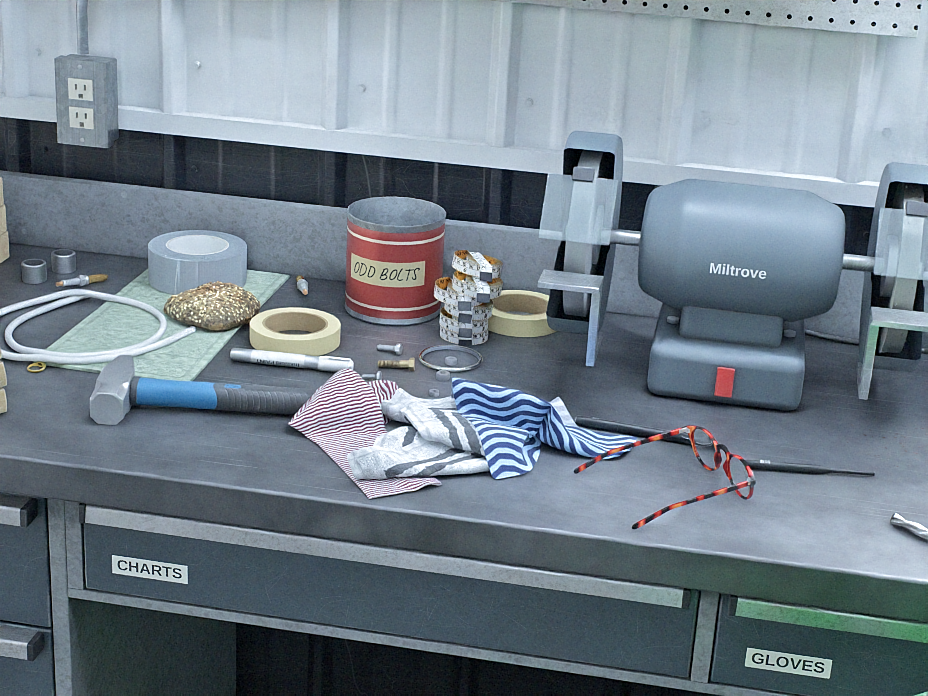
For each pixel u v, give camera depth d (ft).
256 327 6.603
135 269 7.390
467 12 6.976
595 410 6.214
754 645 5.448
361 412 5.895
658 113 6.979
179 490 5.513
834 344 6.997
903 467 5.894
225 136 7.307
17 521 5.706
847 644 5.383
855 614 5.244
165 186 7.454
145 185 7.539
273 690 8.401
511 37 6.921
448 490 5.529
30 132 7.549
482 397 5.864
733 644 5.461
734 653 5.473
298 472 5.593
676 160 6.973
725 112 6.924
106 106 7.202
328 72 7.120
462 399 5.890
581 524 5.355
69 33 7.335
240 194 7.468
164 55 7.231
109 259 7.496
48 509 5.777
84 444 5.704
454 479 5.609
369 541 5.447
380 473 5.525
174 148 7.387
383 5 7.033
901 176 6.066
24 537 5.837
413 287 6.869
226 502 5.496
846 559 5.233
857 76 6.725
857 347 6.979
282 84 7.234
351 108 7.224
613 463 5.794
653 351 6.305
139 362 6.368
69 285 7.094
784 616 5.285
